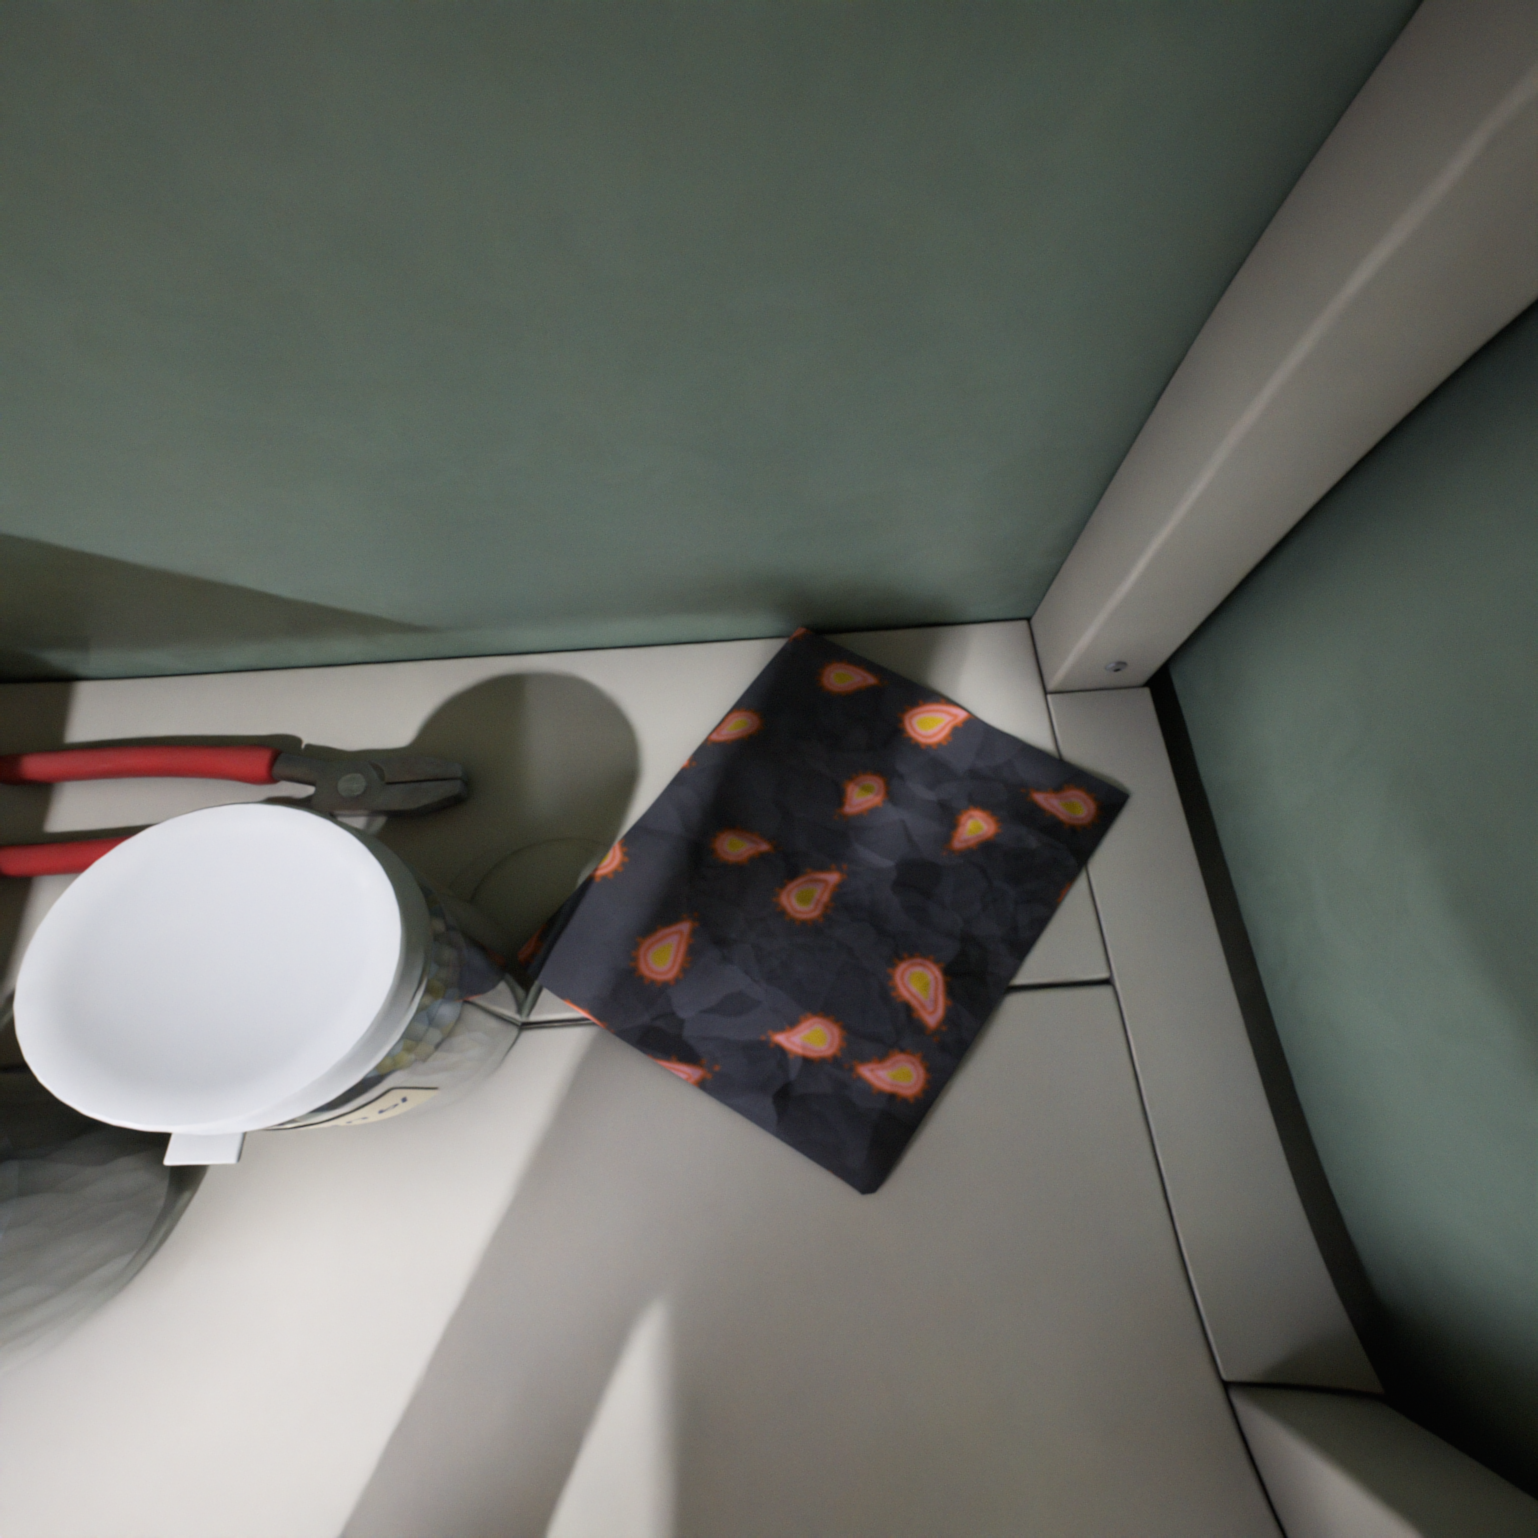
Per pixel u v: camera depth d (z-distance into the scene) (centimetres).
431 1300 30.2
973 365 25.6
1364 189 19.8
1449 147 18.3
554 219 20.7
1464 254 19.7
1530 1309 26.2
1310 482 25.7
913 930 34.3
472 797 36.5
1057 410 27.6
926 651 38.8
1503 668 23.4
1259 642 32.8
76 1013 21.9
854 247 21.8
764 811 35.9
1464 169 18.3
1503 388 23.6
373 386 24.8
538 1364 29.6
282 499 28.9
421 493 29.0
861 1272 30.4
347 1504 28.7
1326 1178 32.3
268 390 24.7
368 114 18.9
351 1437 29.1
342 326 23.0
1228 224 22.5
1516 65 17.7
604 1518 28.4
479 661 38.8
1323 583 29.3
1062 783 36.2
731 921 34.2
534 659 38.8
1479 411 24.1
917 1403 29.2
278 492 28.5
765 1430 28.9
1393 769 27.0
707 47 18.1
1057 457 29.7
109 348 23.6
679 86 18.6
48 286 22.3
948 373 25.8
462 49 18.1
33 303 22.7
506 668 38.6
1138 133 20.4
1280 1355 29.7
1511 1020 24.3
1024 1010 33.4
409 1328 30.0
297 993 22.0
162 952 22.4
